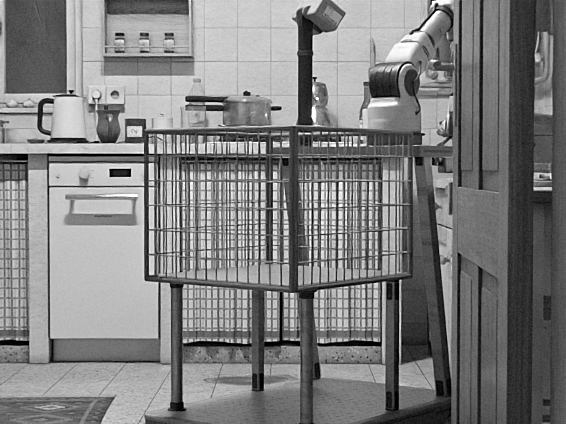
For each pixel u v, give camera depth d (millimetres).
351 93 5644
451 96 3772
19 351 5144
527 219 1895
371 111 3539
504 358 1930
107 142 5126
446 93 5642
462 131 2607
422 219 3464
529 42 1885
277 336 5108
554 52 1802
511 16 1885
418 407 3398
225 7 5633
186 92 5647
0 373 4881
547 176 3705
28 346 5143
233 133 3547
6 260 5136
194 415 3272
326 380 3817
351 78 5642
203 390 4510
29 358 5116
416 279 5673
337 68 5642
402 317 5679
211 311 5102
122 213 5080
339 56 5638
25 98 5741
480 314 2301
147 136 3267
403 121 3500
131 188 5076
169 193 5087
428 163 3436
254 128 3033
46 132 5450
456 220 2700
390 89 3510
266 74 5643
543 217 2961
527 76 1887
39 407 4162
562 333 1746
